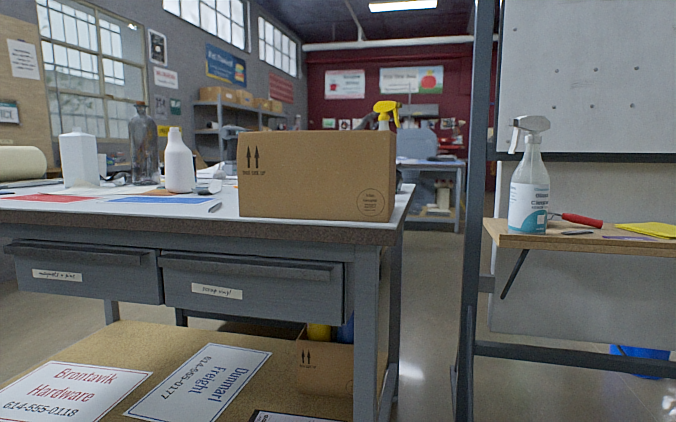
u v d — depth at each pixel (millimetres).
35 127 3013
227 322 2217
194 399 1237
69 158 1235
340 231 687
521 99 1082
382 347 1947
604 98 1035
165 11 4458
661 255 824
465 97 8774
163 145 4520
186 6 5010
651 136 1024
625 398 1552
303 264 753
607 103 1035
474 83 1127
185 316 1961
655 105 1011
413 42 7763
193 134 5047
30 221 847
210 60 5377
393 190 810
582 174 1154
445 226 4965
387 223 687
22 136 2921
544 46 1049
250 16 6509
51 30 3120
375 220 693
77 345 1575
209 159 5053
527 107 1082
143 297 857
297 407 1204
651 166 1110
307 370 1255
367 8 7362
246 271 753
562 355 1194
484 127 1139
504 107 1095
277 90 7739
